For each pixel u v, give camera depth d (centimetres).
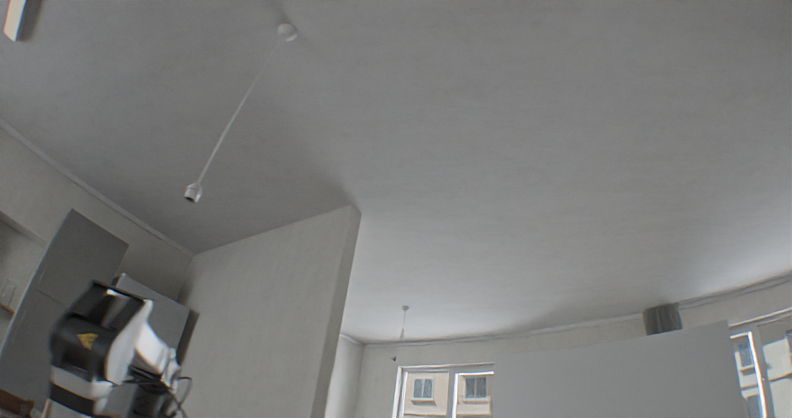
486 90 168.7
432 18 142.2
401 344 552.7
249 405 206.9
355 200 256.8
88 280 232.7
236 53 165.6
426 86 171.9
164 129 216.4
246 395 213.5
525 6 130.8
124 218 320.6
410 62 161.8
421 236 285.6
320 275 237.9
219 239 338.4
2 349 178.5
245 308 267.0
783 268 262.7
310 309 225.2
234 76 177.6
